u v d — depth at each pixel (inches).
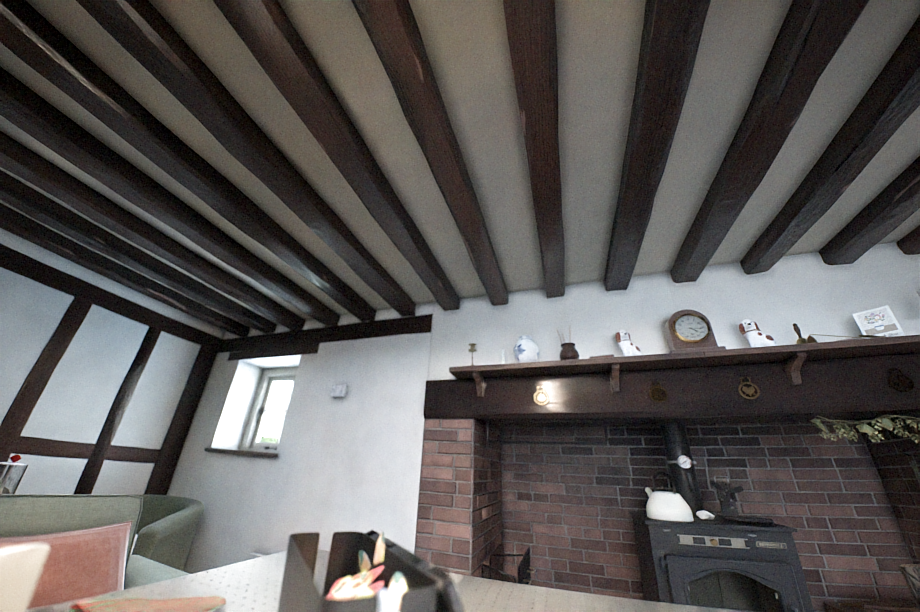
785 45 28.97
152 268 71.59
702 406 54.06
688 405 54.89
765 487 69.90
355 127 41.77
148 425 88.15
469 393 70.23
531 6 27.24
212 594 21.07
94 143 43.65
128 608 17.03
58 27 31.32
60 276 73.16
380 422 75.82
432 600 12.91
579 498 82.21
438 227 58.78
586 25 30.50
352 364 86.37
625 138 40.98
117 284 84.46
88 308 77.89
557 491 84.67
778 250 54.21
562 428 91.13
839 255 54.07
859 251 52.34
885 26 27.73
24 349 66.31
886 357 47.38
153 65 32.27
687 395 55.63
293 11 30.60
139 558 46.35
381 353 84.51
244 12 28.23
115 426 80.72
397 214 52.01
